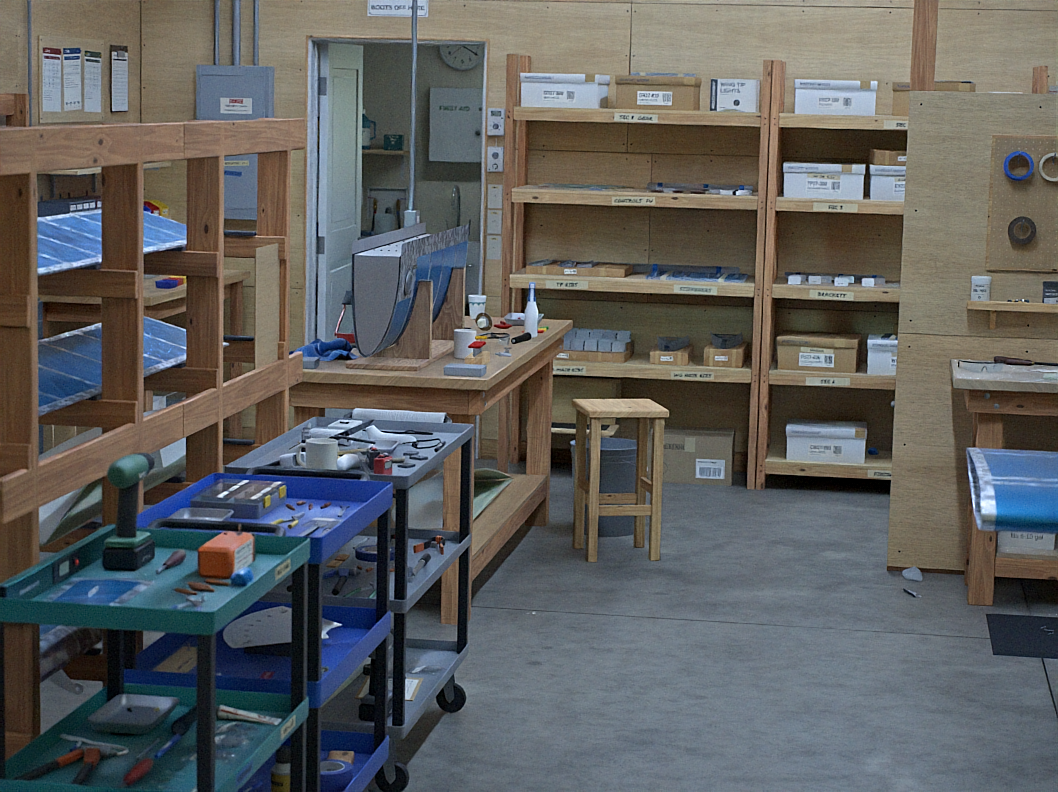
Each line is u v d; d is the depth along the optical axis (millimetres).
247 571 4319
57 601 4143
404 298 7485
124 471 4385
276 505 5330
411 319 7672
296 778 4642
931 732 6391
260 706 4664
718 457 10330
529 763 6002
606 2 10536
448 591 7518
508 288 10317
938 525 8504
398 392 7413
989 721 6519
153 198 11011
